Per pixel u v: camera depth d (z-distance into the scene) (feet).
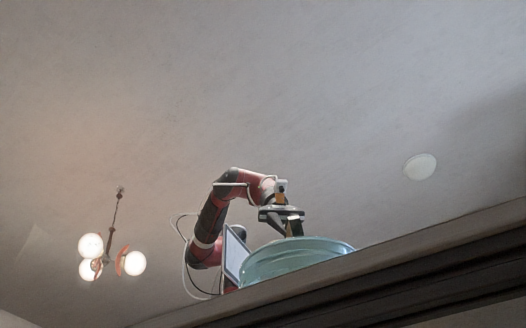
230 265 4.454
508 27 8.331
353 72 8.952
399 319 1.346
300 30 8.209
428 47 8.586
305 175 11.231
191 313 1.632
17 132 9.791
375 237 13.471
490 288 1.203
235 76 8.913
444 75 9.094
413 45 8.540
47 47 8.268
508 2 7.957
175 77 8.875
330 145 10.470
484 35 8.438
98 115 9.523
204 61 8.625
